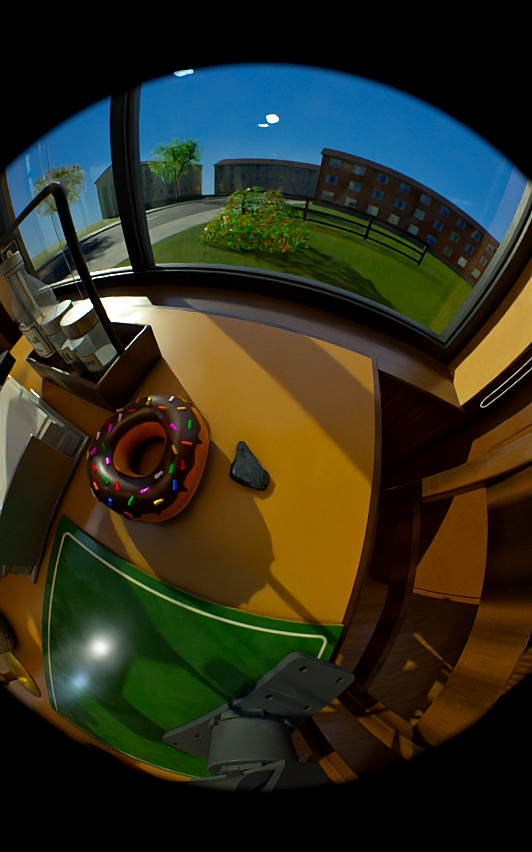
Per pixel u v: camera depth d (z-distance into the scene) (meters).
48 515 0.111
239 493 0.153
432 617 0.564
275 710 0.054
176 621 0.099
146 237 0.410
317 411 0.192
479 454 0.384
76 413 0.168
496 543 0.092
